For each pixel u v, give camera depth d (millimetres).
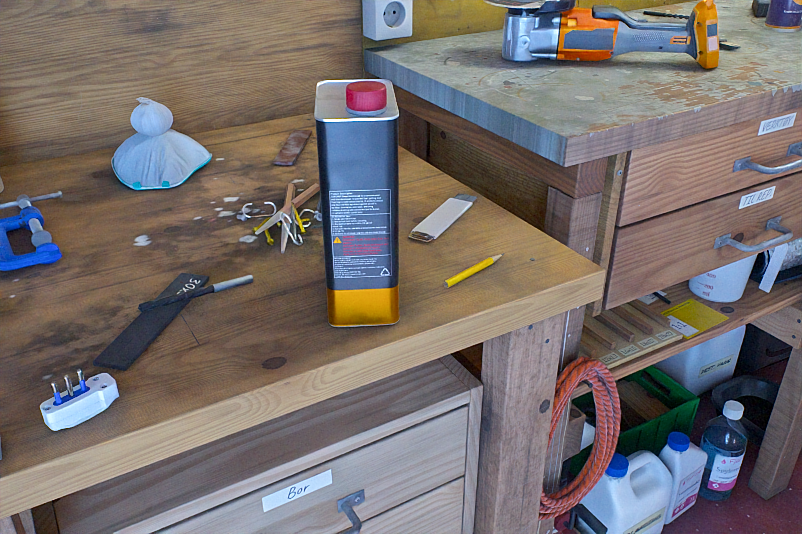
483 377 824
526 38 1070
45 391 580
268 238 790
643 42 1060
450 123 1065
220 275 735
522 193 1079
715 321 1299
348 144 567
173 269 746
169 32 1021
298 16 1105
